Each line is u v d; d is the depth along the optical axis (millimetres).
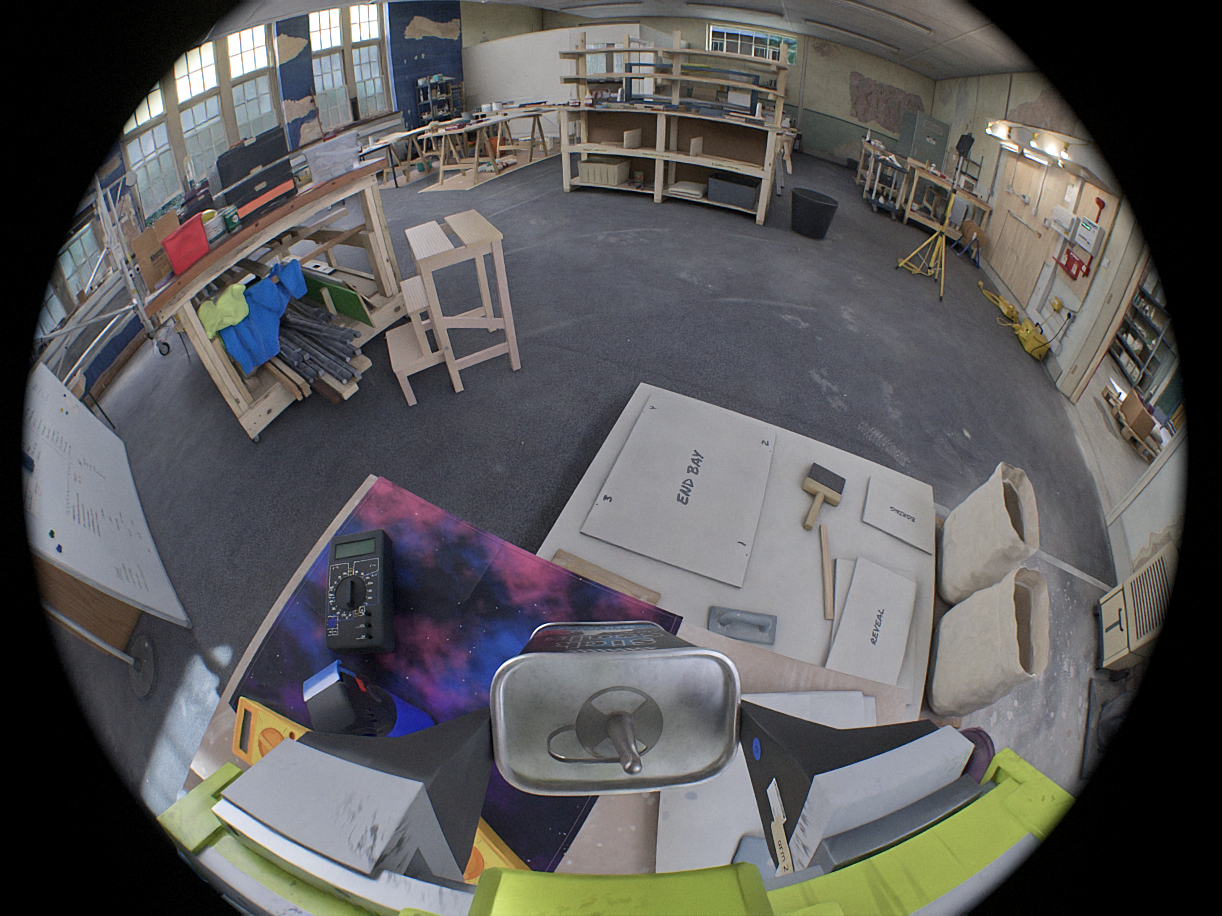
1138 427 1392
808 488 1233
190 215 1340
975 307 2562
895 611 949
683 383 1731
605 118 3168
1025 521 831
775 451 1354
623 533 1159
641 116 3035
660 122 2711
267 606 1074
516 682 110
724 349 1886
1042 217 1845
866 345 1972
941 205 4807
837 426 1583
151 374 2177
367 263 2744
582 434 1555
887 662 859
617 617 364
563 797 260
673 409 1458
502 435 1556
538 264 2466
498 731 102
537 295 2205
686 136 3043
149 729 584
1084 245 1223
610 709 109
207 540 1208
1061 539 1127
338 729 163
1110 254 937
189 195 1342
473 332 1994
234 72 1901
